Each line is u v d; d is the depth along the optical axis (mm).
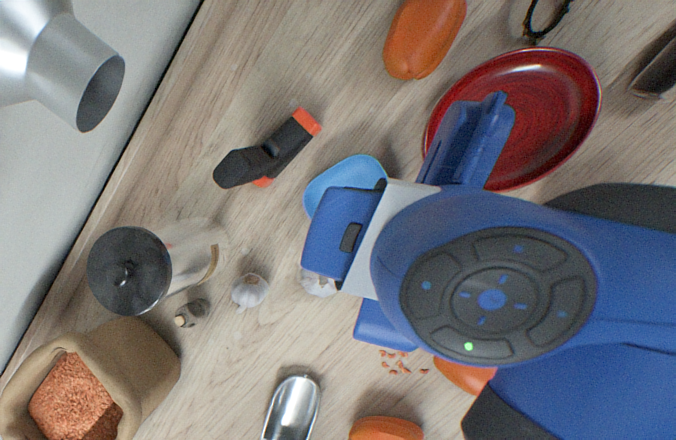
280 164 833
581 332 297
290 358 942
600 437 337
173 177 955
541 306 296
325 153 851
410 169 813
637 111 718
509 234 297
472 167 447
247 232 923
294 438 970
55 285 1028
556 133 734
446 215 329
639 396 326
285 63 848
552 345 300
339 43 816
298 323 923
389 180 422
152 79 862
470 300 308
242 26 862
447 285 310
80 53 434
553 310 294
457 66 770
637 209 317
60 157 793
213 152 918
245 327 962
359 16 801
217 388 1012
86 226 971
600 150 736
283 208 892
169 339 1030
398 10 735
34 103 673
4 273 884
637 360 323
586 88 708
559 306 293
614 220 318
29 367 892
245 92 879
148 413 957
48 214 871
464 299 309
